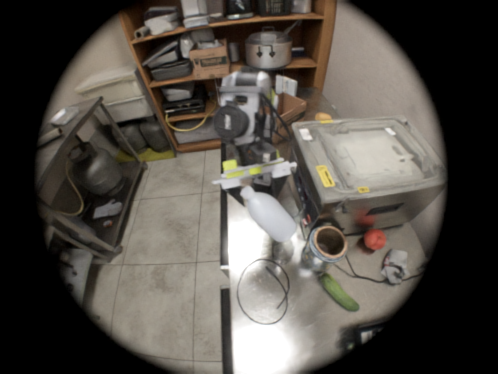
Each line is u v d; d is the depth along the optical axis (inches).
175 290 49.55
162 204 69.07
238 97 15.64
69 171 63.16
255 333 21.48
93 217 58.85
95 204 63.67
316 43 55.24
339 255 20.22
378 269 24.42
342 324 20.78
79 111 48.77
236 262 27.64
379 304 21.39
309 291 24.02
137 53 52.12
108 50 62.49
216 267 52.90
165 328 43.27
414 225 30.98
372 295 22.37
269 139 23.31
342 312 21.73
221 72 55.28
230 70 59.71
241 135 13.76
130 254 57.32
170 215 65.66
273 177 16.45
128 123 79.94
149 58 53.50
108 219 58.98
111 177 61.16
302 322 21.70
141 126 78.92
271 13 47.01
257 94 13.24
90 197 66.12
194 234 60.18
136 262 55.48
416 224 30.43
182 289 49.62
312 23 54.56
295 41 66.28
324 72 59.66
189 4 46.80
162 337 41.79
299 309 22.74
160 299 48.14
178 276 52.03
